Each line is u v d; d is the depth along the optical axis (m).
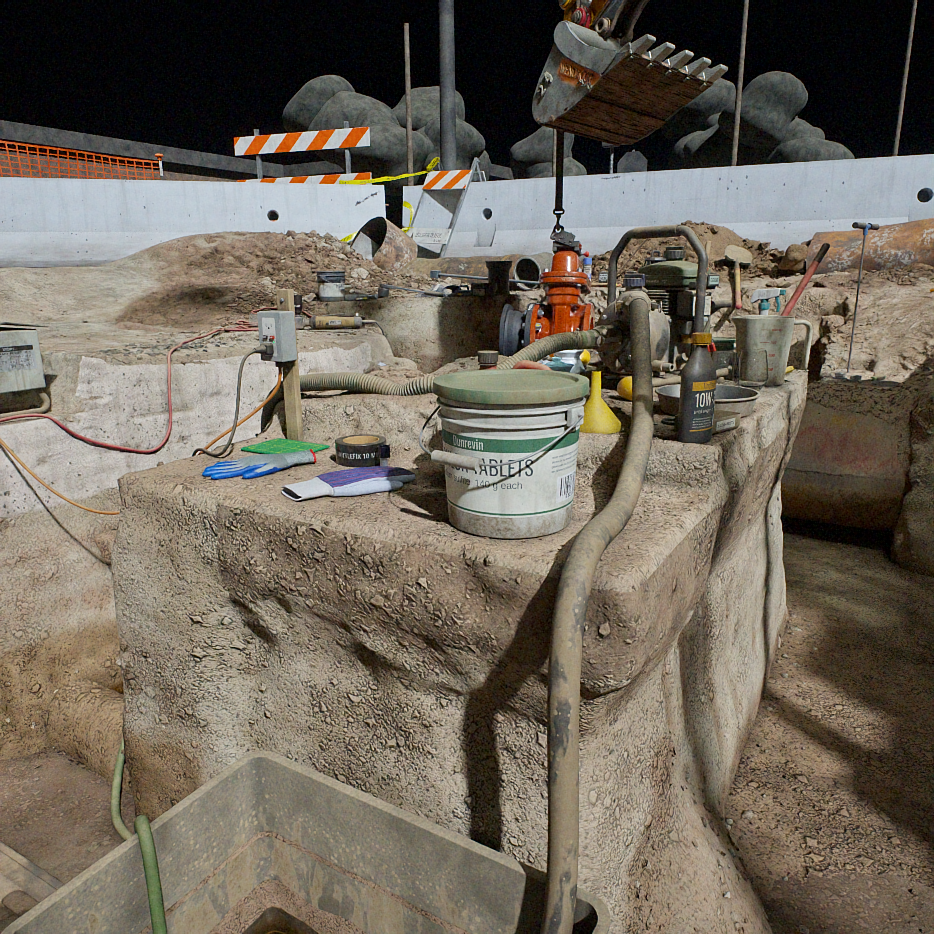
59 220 6.811
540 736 1.216
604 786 1.219
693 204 6.607
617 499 1.214
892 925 1.470
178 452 2.531
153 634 1.595
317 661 1.431
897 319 4.215
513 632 1.113
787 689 2.294
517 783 1.244
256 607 1.445
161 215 7.036
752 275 5.630
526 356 1.794
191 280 5.386
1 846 1.686
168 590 1.541
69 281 4.986
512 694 1.189
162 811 1.695
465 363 2.408
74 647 2.143
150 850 1.160
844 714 2.163
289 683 1.474
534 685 1.148
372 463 1.630
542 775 1.219
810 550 3.423
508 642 1.122
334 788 1.289
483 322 5.468
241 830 1.361
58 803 1.834
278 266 5.573
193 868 1.271
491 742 1.262
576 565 0.996
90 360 2.362
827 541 3.532
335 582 1.290
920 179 5.914
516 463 1.134
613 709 1.203
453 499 1.214
